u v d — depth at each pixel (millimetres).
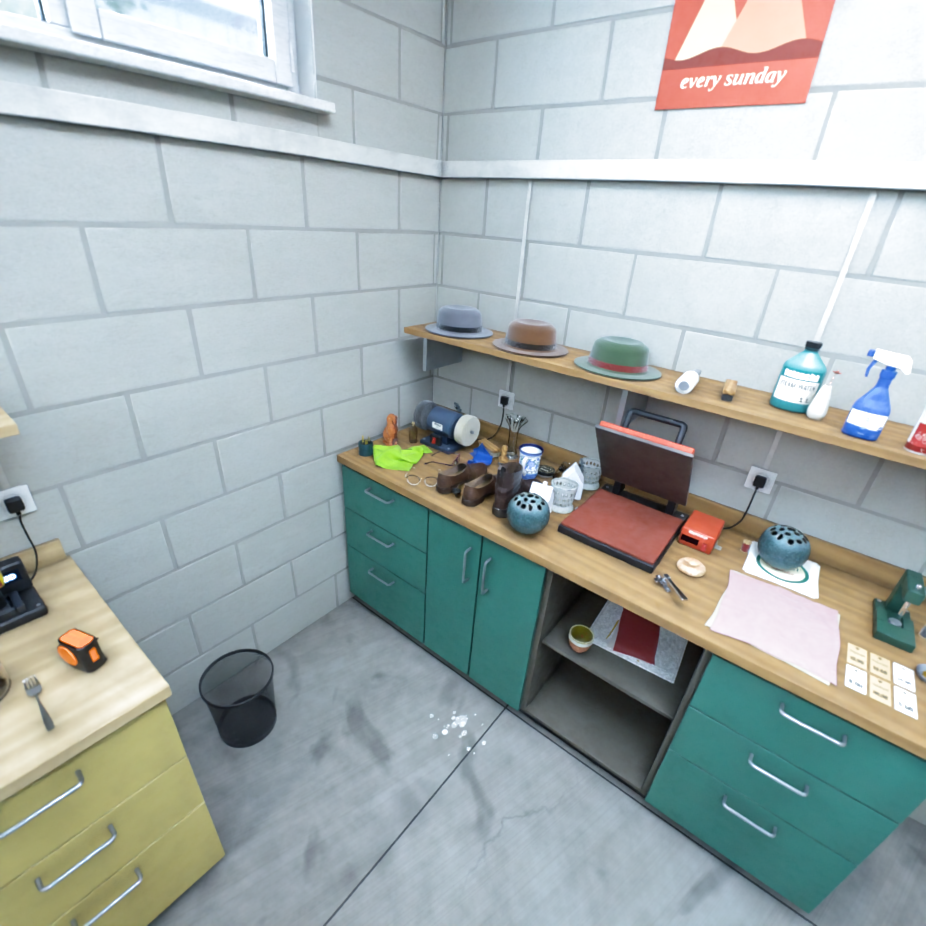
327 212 1689
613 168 1586
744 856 1442
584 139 1639
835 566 1572
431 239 2128
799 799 1262
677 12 1358
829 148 1260
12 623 1138
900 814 1105
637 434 1521
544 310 1952
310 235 1669
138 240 1279
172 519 1624
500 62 1725
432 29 1761
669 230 1572
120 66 1099
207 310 1485
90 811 1010
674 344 1683
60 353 1230
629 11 1432
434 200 2063
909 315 1272
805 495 1579
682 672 1662
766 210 1392
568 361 1721
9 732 924
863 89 1182
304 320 1767
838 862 1248
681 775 1494
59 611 1208
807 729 1147
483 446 2186
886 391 1161
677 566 1522
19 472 1244
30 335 1170
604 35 1496
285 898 1407
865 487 1466
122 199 1222
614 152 1595
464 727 1941
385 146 1780
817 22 1187
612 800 1718
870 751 1104
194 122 1260
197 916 1353
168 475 1563
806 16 1196
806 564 1585
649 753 1775
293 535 2081
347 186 1715
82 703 991
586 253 1768
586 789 1748
